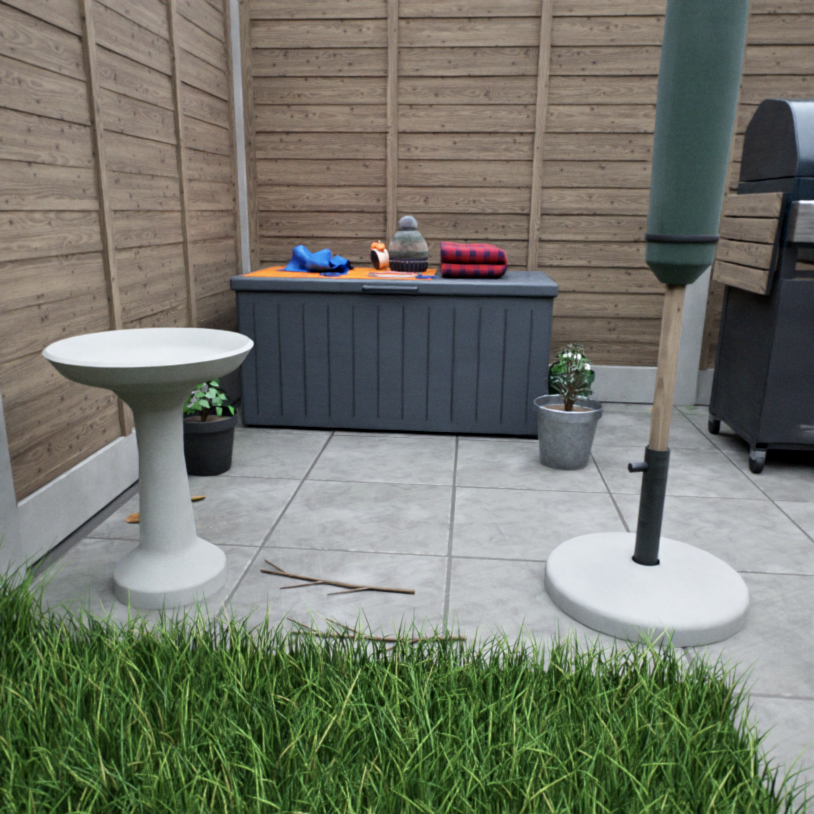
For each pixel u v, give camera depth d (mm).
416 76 2886
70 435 1831
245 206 3040
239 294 2562
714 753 1099
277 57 2914
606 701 1093
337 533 1839
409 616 1469
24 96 1597
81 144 1835
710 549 1778
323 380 2618
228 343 1571
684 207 1303
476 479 2221
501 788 1005
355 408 2636
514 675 1161
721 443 2597
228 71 2866
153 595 1473
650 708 1148
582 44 2798
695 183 1287
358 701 1191
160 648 1222
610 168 2911
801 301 2125
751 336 2334
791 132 2083
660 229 1337
